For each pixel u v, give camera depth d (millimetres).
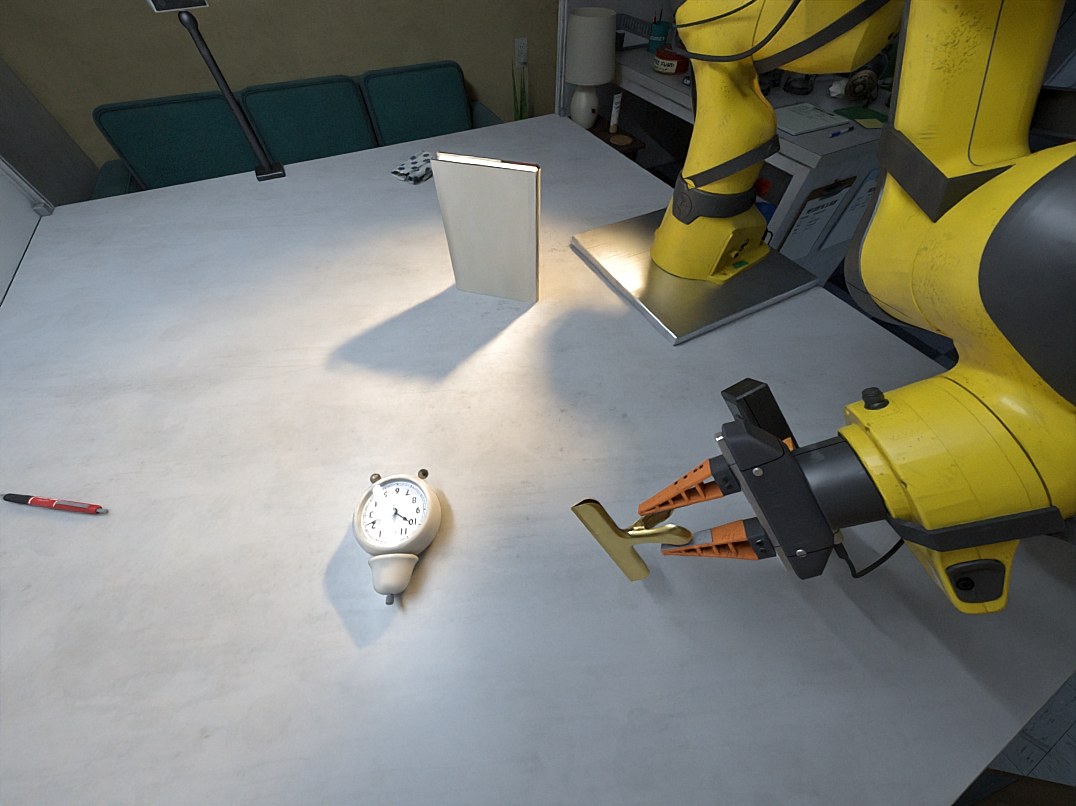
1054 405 177
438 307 662
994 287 166
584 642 373
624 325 635
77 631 380
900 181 236
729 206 584
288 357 593
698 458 490
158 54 1463
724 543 283
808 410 534
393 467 483
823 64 433
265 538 432
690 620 384
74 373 574
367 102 1652
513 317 647
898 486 213
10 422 523
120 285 696
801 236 1487
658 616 386
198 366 582
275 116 1530
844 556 264
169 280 704
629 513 448
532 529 437
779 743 331
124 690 353
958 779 319
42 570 413
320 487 467
